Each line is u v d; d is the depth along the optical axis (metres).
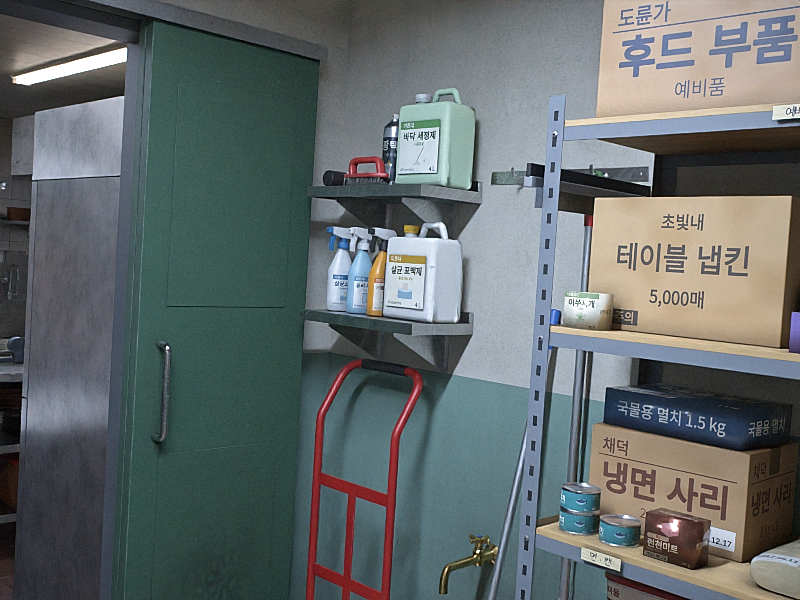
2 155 8.726
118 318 2.554
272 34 2.572
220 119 2.495
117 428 2.547
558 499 2.293
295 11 2.756
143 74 2.375
